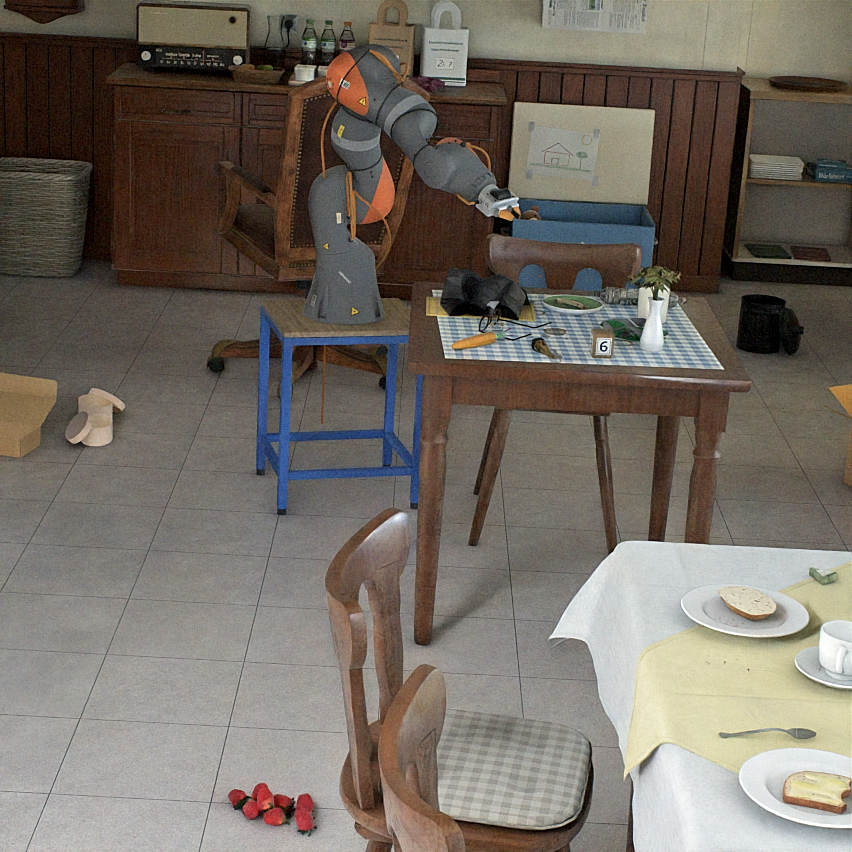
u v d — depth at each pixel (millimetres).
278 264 6254
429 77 7502
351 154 5010
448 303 4644
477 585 4845
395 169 6215
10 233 7712
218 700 4133
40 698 4096
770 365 7066
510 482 5630
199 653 4361
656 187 8009
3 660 4269
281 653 4385
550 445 5993
